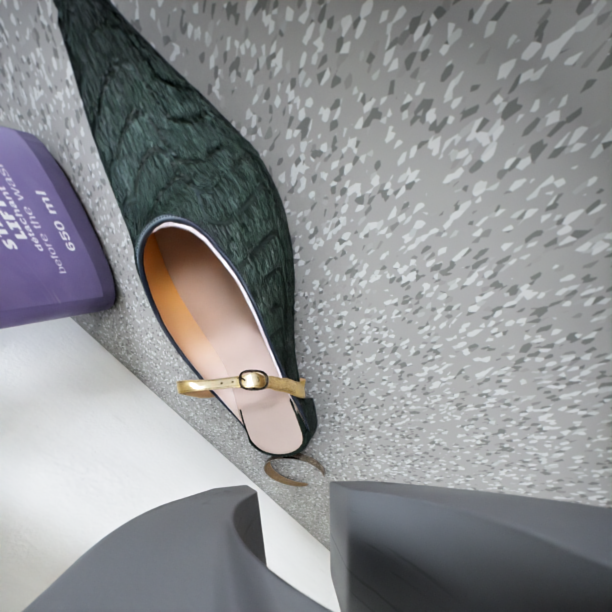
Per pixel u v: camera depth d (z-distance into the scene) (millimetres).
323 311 116
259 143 86
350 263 98
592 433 99
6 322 140
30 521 178
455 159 69
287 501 292
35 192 120
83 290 154
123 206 99
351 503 57
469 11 55
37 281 134
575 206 65
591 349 82
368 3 59
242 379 109
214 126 79
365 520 53
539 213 69
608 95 54
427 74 62
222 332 146
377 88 67
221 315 140
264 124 82
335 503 74
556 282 76
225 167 79
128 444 232
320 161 82
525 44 54
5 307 131
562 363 88
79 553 189
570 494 121
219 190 80
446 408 120
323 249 99
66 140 117
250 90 78
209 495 66
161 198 84
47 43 95
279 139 83
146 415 250
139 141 80
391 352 114
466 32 56
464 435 126
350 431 162
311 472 221
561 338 84
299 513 300
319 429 175
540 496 129
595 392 90
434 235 81
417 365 113
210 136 78
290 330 117
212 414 233
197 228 84
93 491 206
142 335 198
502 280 81
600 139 57
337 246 96
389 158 74
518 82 57
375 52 63
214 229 84
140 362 229
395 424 141
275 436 172
